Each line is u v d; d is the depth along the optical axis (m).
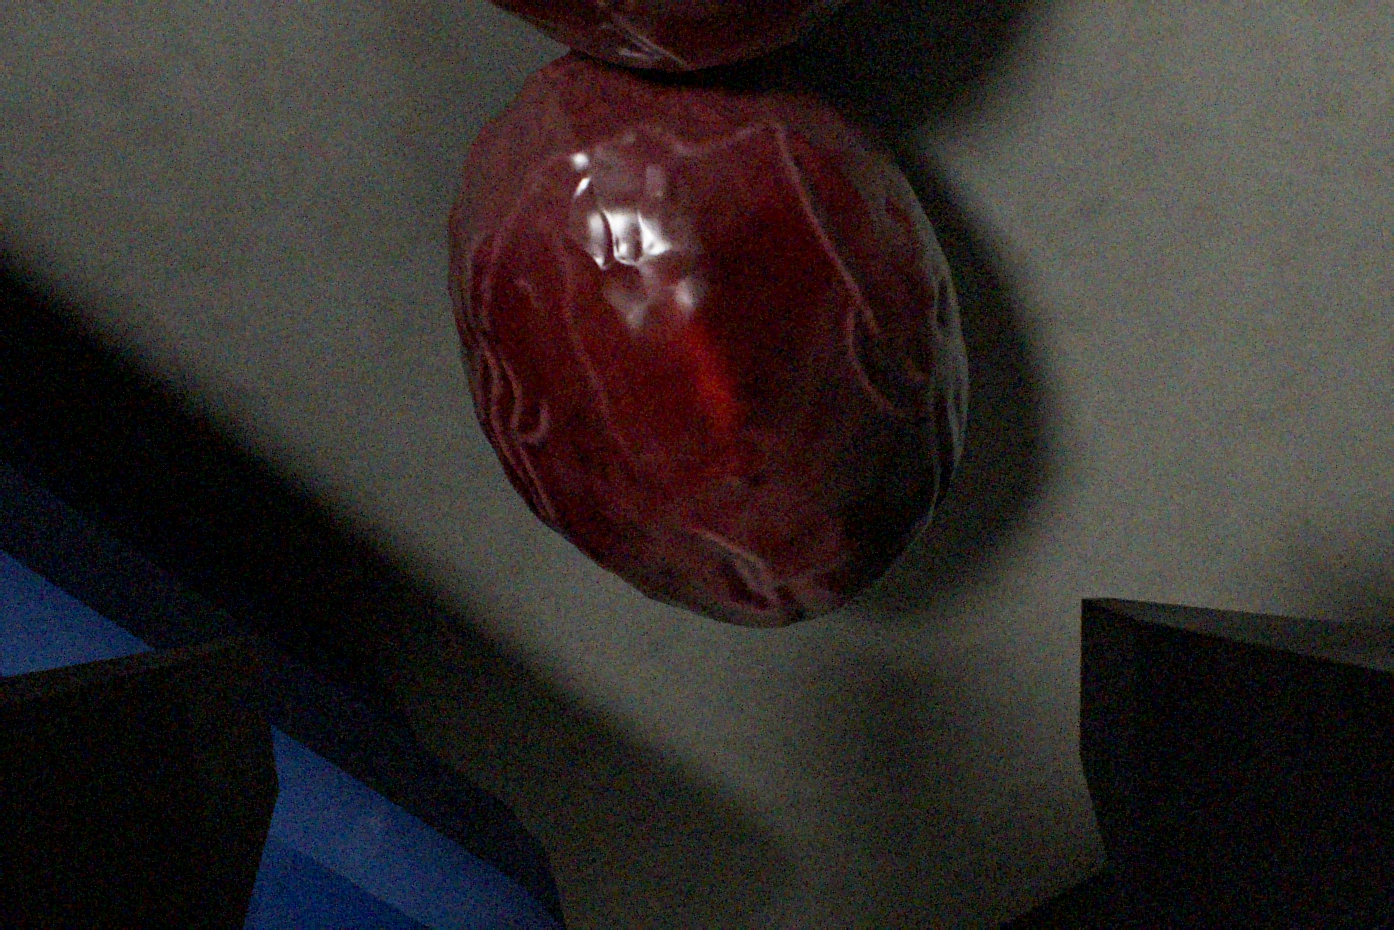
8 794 0.082
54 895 0.086
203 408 0.203
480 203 0.170
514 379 0.171
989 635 0.256
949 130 0.205
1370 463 0.254
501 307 0.169
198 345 0.198
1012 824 0.283
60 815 0.087
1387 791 0.073
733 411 0.166
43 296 0.191
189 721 0.100
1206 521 0.253
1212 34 0.206
